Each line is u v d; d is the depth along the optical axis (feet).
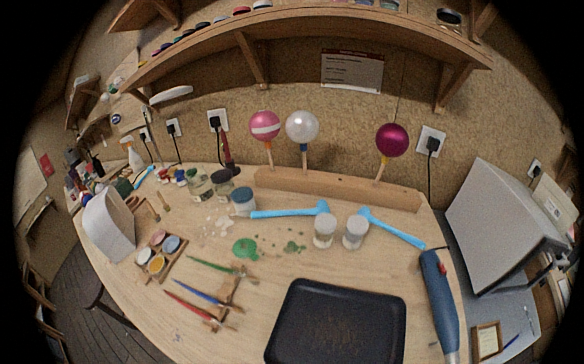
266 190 1.533
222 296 0.744
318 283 0.816
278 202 1.403
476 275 0.806
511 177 0.753
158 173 1.578
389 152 0.987
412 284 0.822
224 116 1.524
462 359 0.380
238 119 1.555
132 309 0.614
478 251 0.853
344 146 1.512
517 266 0.407
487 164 0.832
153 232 1.119
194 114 1.582
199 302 0.756
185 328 0.628
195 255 0.991
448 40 0.335
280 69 1.127
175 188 1.616
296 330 0.679
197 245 1.054
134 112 1.585
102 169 1.925
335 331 0.668
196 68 1.165
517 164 0.764
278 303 0.794
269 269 0.947
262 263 0.976
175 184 1.682
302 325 0.698
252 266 0.958
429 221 1.218
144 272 0.817
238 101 1.410
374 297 0.761
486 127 0.802
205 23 0.613
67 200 1.451
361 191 1.310
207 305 0.751
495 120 0.696
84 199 1.135
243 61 1.104
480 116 0.777
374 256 0.999
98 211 0.645
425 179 1.456
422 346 0.533
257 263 0.975
